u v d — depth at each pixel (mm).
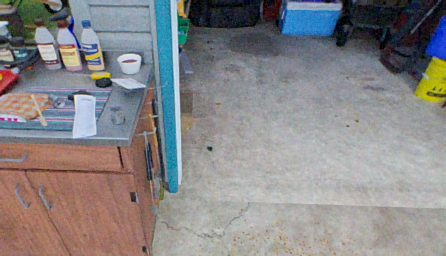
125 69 1239
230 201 1949
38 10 4898
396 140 2429
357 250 1691
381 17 3471
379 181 2089
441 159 2261
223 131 2501
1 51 1234
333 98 2906
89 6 1243
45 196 1185
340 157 2272
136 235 1355
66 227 1334
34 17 4639
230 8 4182
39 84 1191
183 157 2260
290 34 4138
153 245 1708
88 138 942
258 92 2979
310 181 2085
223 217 1855
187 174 2128
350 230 1789
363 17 3511
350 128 2546
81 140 949
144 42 1329
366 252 1682
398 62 3323
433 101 2858
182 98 2855
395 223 1828
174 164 1818
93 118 1005
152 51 1356
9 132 958
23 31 3922
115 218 1270
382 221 1839
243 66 3408
